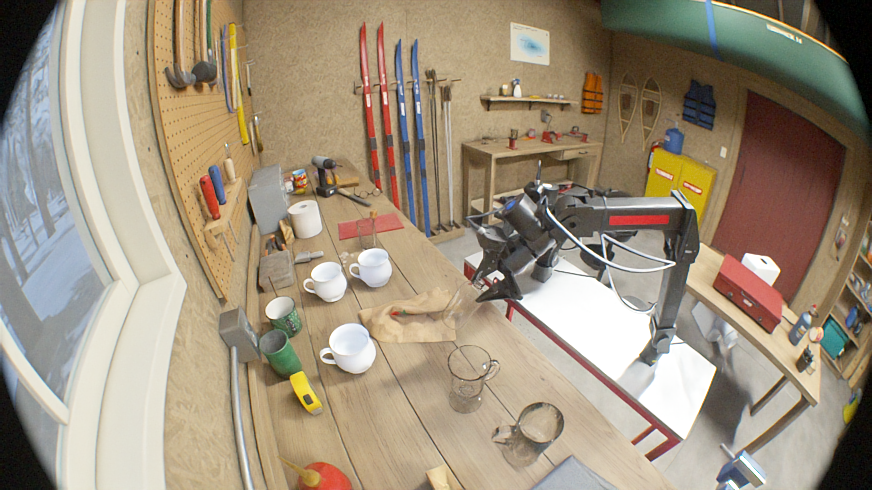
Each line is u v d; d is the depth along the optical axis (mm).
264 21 1292
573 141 2790
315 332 717
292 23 1403
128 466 80
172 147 346
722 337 1305
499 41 2177
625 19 1520
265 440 400
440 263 964
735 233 2171
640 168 3179
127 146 205
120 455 83
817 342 407
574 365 1552
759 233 1826
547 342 1726
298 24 1428
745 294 775
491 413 527
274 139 1783
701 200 2192
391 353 667
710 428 916
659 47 2176
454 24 1929
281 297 717
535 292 864
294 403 534
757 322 712
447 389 582
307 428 487
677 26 1099
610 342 673
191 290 390
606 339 683
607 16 1711
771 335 621
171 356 255
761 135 1483
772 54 487
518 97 2460
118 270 227
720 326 1346
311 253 991
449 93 2205
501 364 630
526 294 859
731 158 1897
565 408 514
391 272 880
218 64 630
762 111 1350
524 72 2463
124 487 60
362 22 1630
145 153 272
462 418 521
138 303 251
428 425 510
